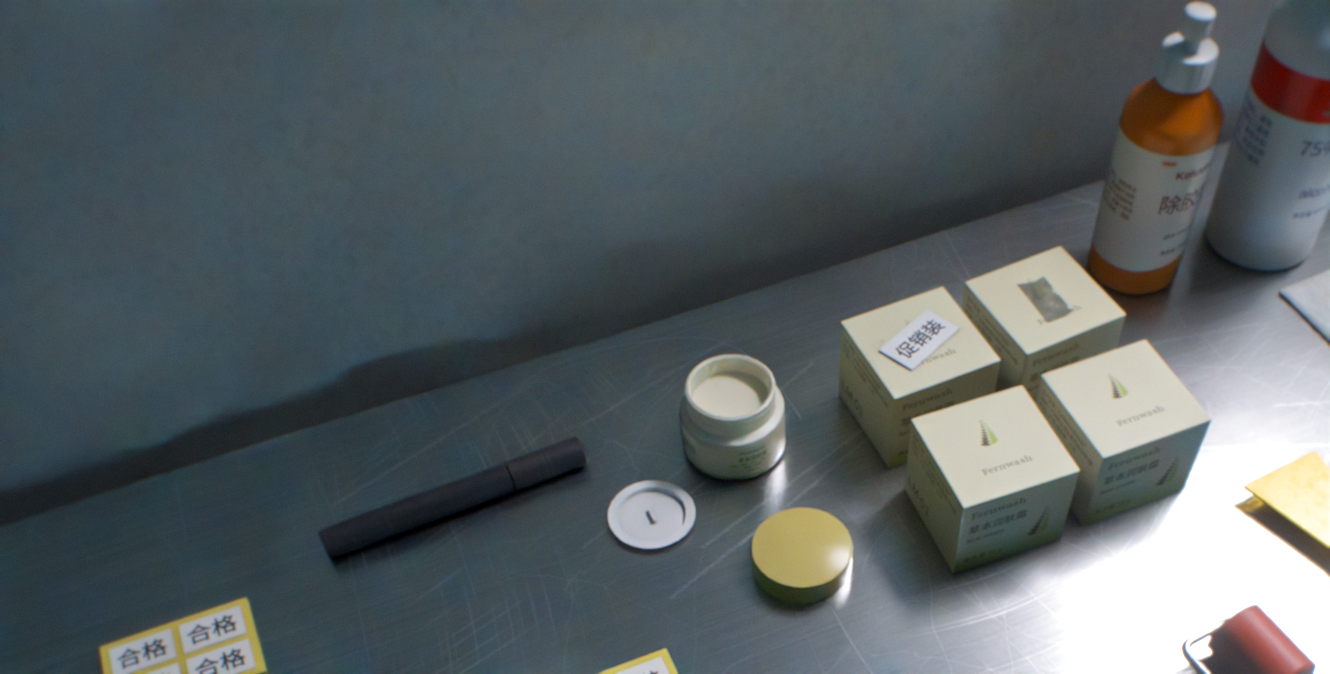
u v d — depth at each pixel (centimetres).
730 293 77.9
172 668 59.7
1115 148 68.2
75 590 62.6
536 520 64.9
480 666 60.0
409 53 58.1
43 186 55.6
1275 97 66.4
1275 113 66.9
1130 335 72.0
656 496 65.6
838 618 61.4
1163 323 72.5
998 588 62.3
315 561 63.5
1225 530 64.2
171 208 59.0
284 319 66.2
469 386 70.2
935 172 77.4
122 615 61.8
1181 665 59.7
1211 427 68.1
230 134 57.4
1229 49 79.6
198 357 65.8
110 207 57.6
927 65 70.9
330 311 67.0
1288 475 64.9
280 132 58.4
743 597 62.1
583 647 60.6
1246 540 63.8
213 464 67.1
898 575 62.8
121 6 51.4
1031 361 64.6
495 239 67.9
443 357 72.5
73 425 65.7
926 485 62.4
